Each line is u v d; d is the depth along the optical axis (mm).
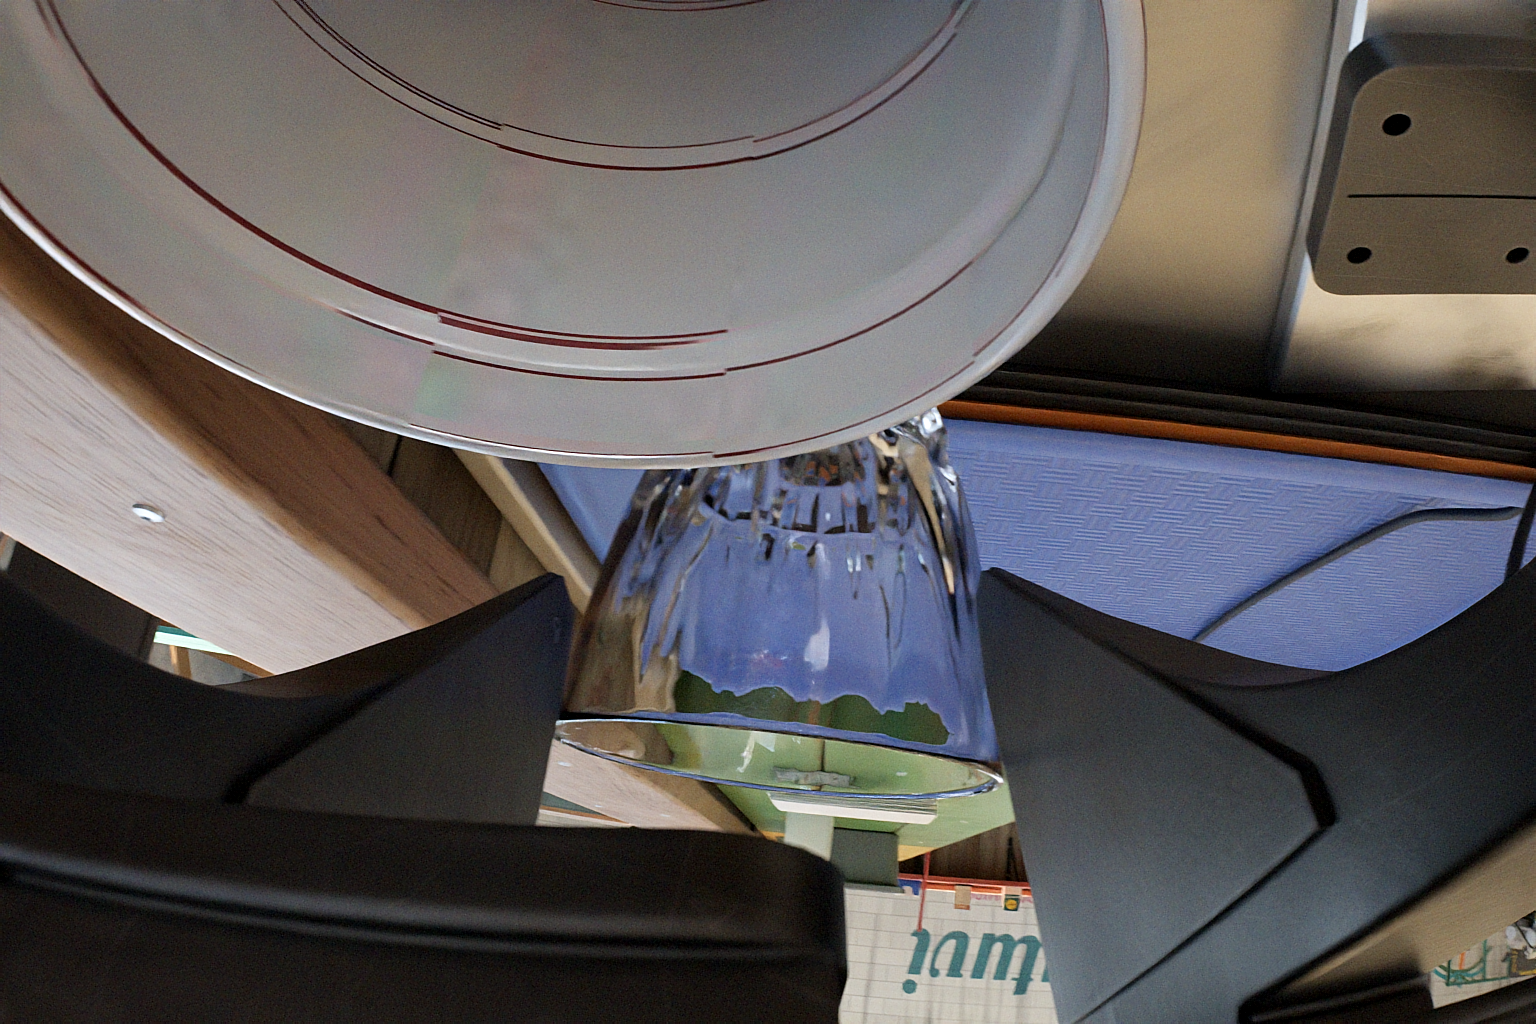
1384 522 301
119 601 1781
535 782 126
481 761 104
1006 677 130
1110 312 248
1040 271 61
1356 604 380
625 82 112
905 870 5663
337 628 291
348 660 88
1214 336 250
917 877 5274
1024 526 344
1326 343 223
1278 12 150
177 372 154
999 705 134
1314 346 225
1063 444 240
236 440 175
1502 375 218
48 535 241
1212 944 69
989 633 139
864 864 1496
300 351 88
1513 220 155
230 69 81
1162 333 253
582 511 326
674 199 105
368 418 91
